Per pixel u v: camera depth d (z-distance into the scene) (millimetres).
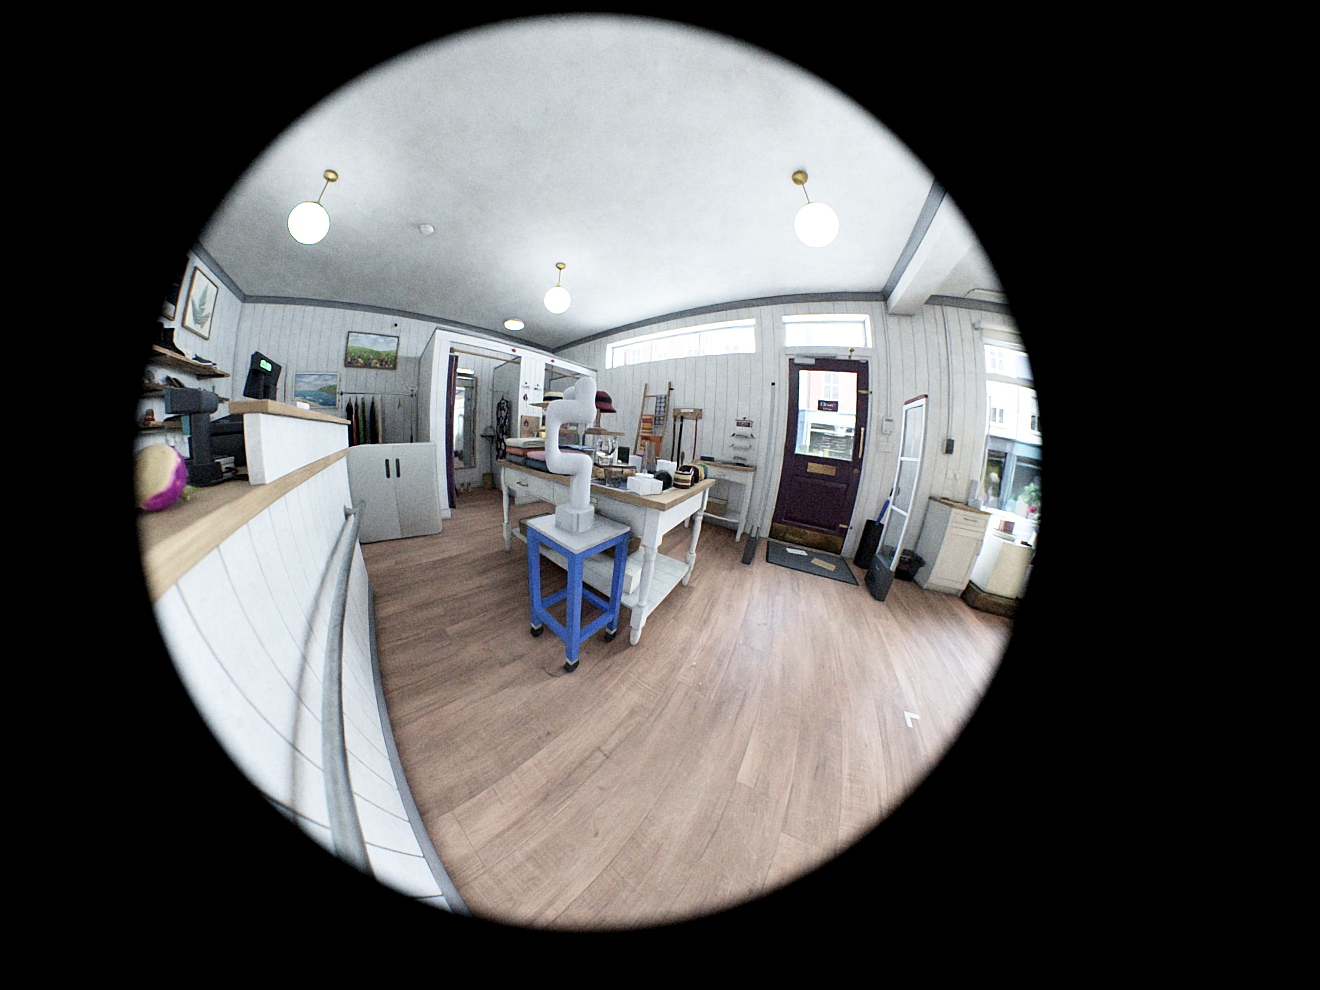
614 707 664
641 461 1284
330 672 183
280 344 1373
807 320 1725
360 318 2061
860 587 1112
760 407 2190
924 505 1002
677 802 307
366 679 444
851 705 407
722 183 787
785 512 2085
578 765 444
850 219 597
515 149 676
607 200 1102
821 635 828
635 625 958
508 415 3442
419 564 1468
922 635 491
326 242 887
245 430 168
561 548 768
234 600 96
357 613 626
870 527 1320
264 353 1243
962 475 695
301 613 248
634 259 1760
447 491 2458
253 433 179
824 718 416
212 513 84
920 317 792
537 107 432
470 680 712
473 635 958
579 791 361
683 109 391
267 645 125
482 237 1427
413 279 1817
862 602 958
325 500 547
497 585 1397
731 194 847
